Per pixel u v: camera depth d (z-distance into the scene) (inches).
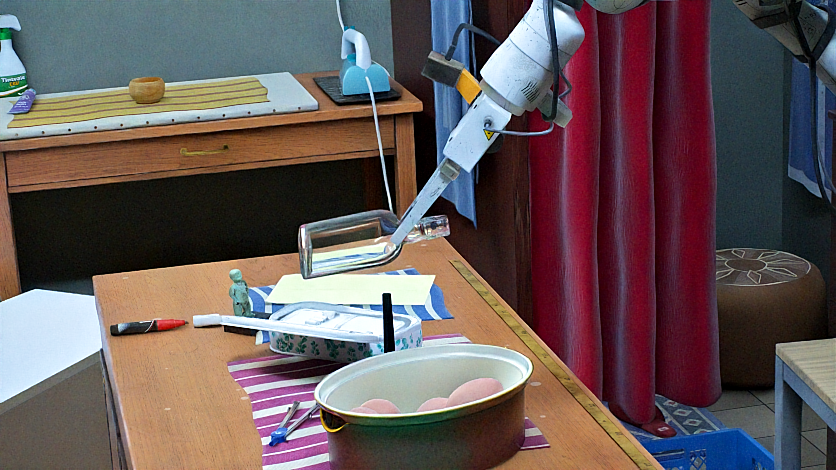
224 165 165.56
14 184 161.26
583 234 146.17
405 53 180.48
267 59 183.53
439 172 78.58
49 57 178.27
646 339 150.11
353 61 169.69
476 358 86.72
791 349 99.53
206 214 186.37
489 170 152.82
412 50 177.16
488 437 81.01
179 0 179.81
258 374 95.10
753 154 199.37
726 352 181.50
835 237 149.32
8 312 153.61
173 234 186.11
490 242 155.21
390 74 187.04
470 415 80.02
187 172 164.89
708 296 152.35
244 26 182.06
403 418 78.48
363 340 91.37
